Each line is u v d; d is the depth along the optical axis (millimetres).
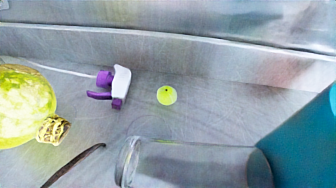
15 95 154
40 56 338
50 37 292
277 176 133
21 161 188
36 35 292
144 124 241
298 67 272
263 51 259
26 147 201
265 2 219
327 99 105
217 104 277
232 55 275
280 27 244
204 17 252
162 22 269
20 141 164
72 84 293
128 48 294
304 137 113
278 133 156
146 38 272
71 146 208
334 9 209
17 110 153
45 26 279
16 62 335
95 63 335
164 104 256
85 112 250
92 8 262
